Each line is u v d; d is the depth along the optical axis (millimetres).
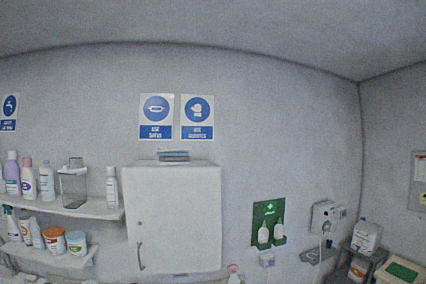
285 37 837
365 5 460
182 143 908
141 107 861
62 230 615
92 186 771
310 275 1095
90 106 791
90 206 637
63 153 736
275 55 1058
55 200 613
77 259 567
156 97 883
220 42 934
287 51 989
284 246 1033
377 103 1134
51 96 725
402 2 352
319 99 1169
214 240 619
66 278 648
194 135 923
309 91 1147
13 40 512
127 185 555
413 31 472
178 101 914
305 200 1089
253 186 994
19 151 647
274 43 912
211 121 950
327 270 1150
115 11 588
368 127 1242
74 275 674
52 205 550
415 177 766
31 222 519
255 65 1044
